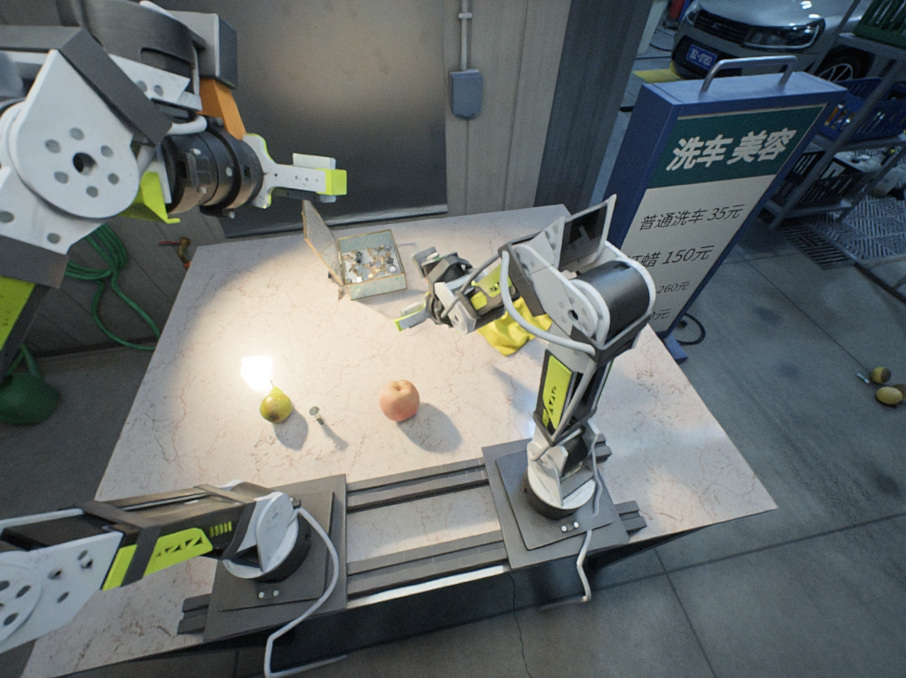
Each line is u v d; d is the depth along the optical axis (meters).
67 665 0.493
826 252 2.452
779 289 2.229
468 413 0.726
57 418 1.714
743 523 1.409
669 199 1.144
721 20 3.674
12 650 1.188
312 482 0.598
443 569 0.525
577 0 1.224
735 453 0.671
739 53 3.433
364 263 1.016
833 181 2.626
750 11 3.375
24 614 0.207
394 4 1.127
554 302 0.311
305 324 0.879
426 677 1.140
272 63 1.181
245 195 0.312
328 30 1.145
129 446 0.688
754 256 2.430
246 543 0.405
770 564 1.323
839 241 2.527
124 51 0.211
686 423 0.709
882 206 2.799
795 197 2.419
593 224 0.301
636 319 0.304
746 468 0.653
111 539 0.253
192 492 0.376
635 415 0.721
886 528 1.395
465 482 0.602
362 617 1.235
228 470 0.658
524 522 0.544
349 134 1.386
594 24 1.285
